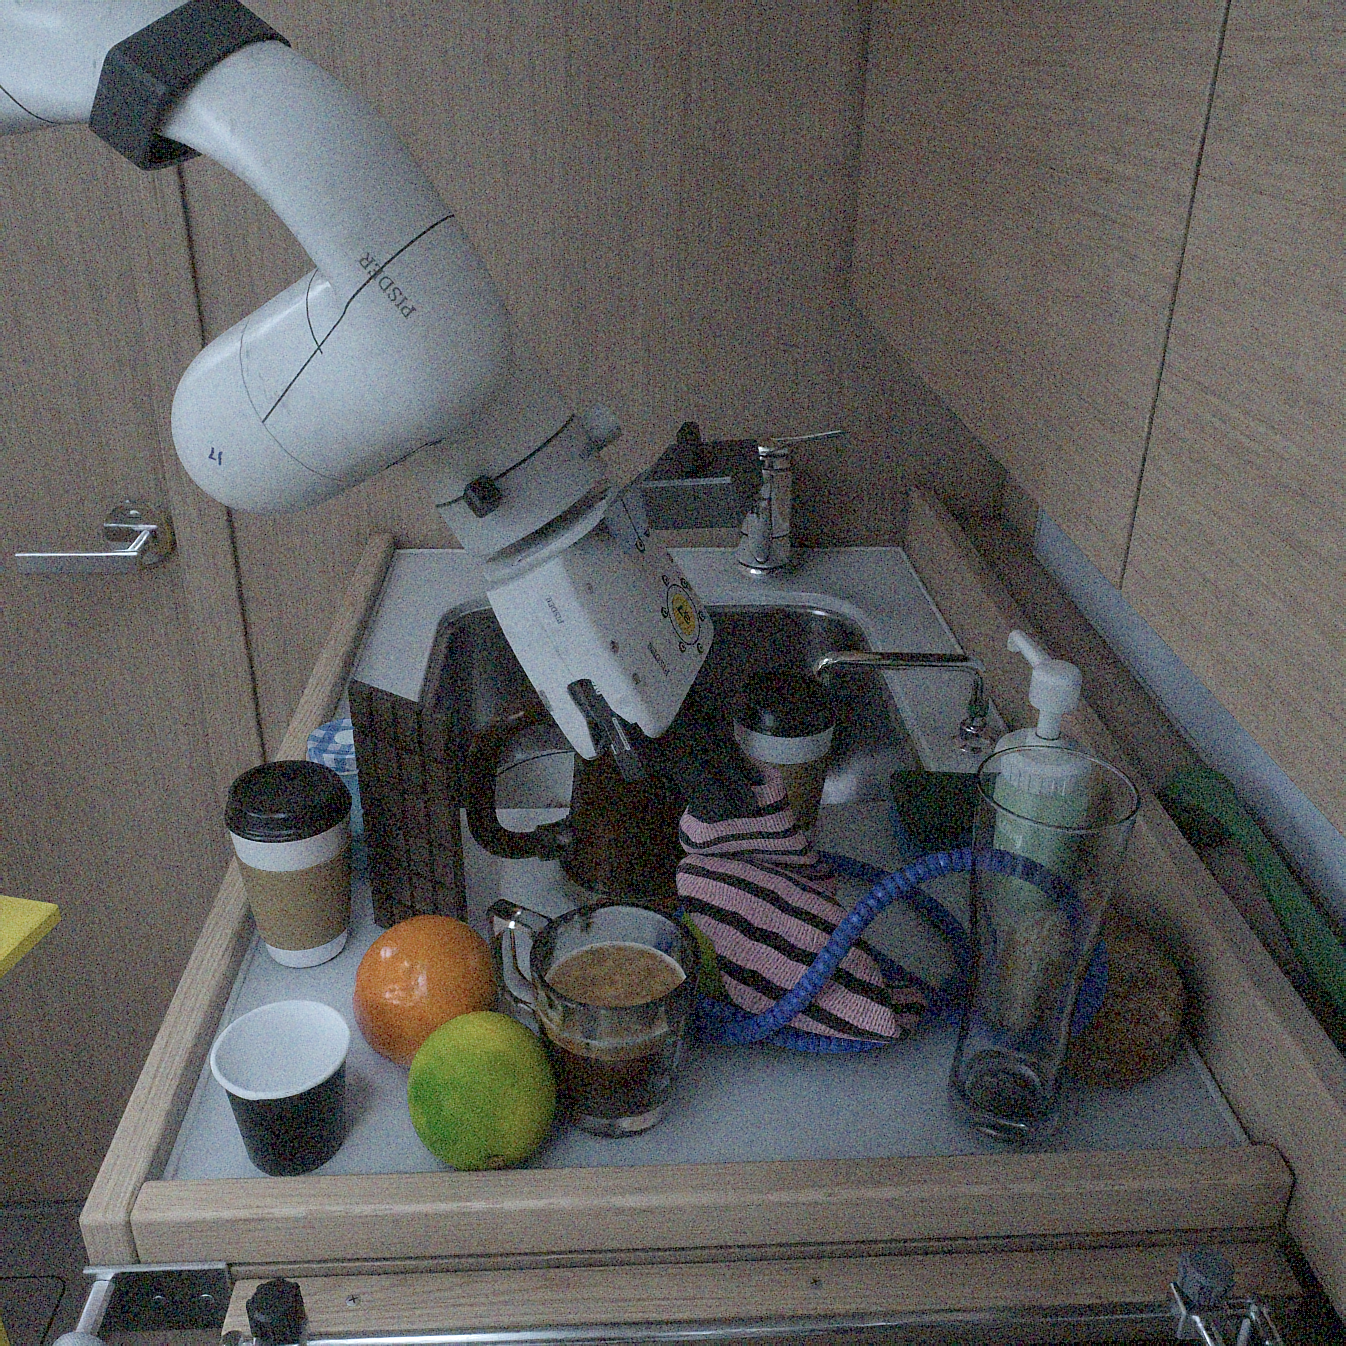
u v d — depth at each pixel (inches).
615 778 28.90
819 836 33.39
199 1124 24.42
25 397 47.39
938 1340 22.40
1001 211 29.46
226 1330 21.40
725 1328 20.44
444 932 25.22
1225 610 19.13
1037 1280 22.50
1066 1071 25.59
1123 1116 24.98
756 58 43.64
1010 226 28.83
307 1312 21.72
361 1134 24.27
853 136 44.90
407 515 50.14
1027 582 45.47
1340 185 16.07
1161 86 21.10
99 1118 63.04
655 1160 23.83
